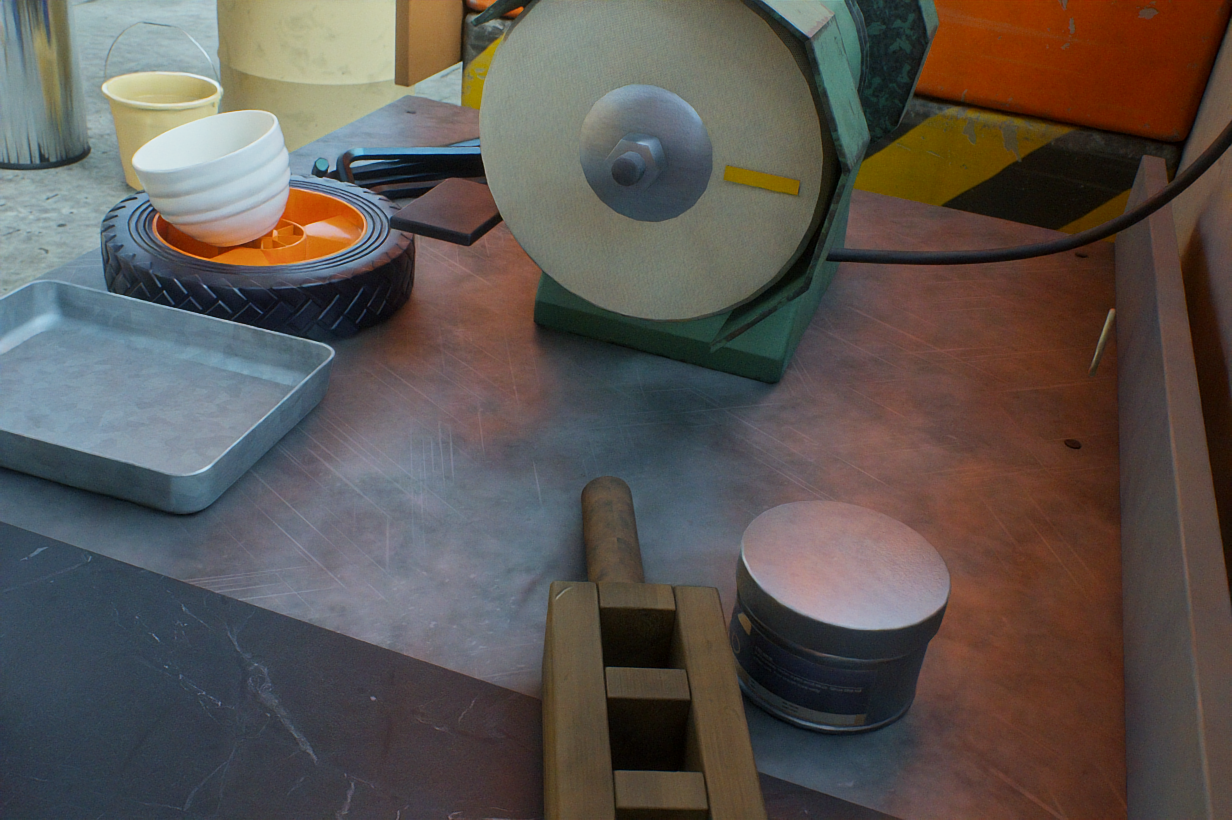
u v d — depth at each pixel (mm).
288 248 803
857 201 1096
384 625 548
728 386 773
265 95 3298
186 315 722
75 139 3323
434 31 1345
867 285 935
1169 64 1177
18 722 474
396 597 565
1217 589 498
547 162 684
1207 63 1168
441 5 1345
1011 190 1278
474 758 481
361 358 756
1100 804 499
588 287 711
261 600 554
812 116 624
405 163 1004
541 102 669
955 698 545
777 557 520
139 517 597
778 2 600
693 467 687
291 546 590
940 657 568
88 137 3415
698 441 712
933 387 801
